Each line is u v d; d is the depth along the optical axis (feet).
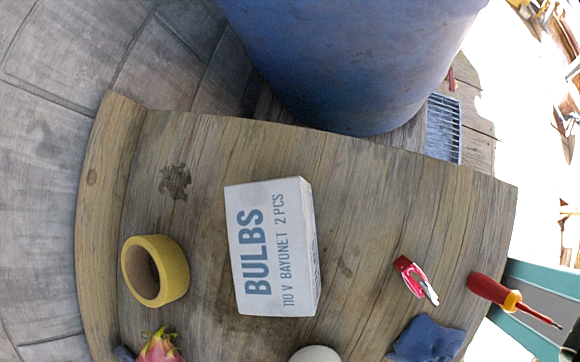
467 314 0.532
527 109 2.482
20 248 0.425
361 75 0.980
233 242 0.599
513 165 2.582
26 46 0.285
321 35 0.758
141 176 1.005
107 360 0.755
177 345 0.829
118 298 0.974
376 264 0.685
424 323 0.567
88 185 0.779
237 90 2.257
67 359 0.493
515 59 2.595
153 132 1.023
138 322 0.911
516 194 0.541
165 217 0.927
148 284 0.846
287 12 0.664
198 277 0.845
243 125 0.886
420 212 0.670
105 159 0.861
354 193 0.742
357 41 0.737
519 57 2.534
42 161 0.586
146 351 0.642
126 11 0.774
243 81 2.319
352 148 0.765
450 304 0.571
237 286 0.578
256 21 0.820
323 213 0.758
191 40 1.392
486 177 0.604
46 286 0.558
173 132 0.981
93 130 0.776
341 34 0.721
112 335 0.873
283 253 0.561
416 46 0.702
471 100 3.009
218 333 0.787
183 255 0.862
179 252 0.852
